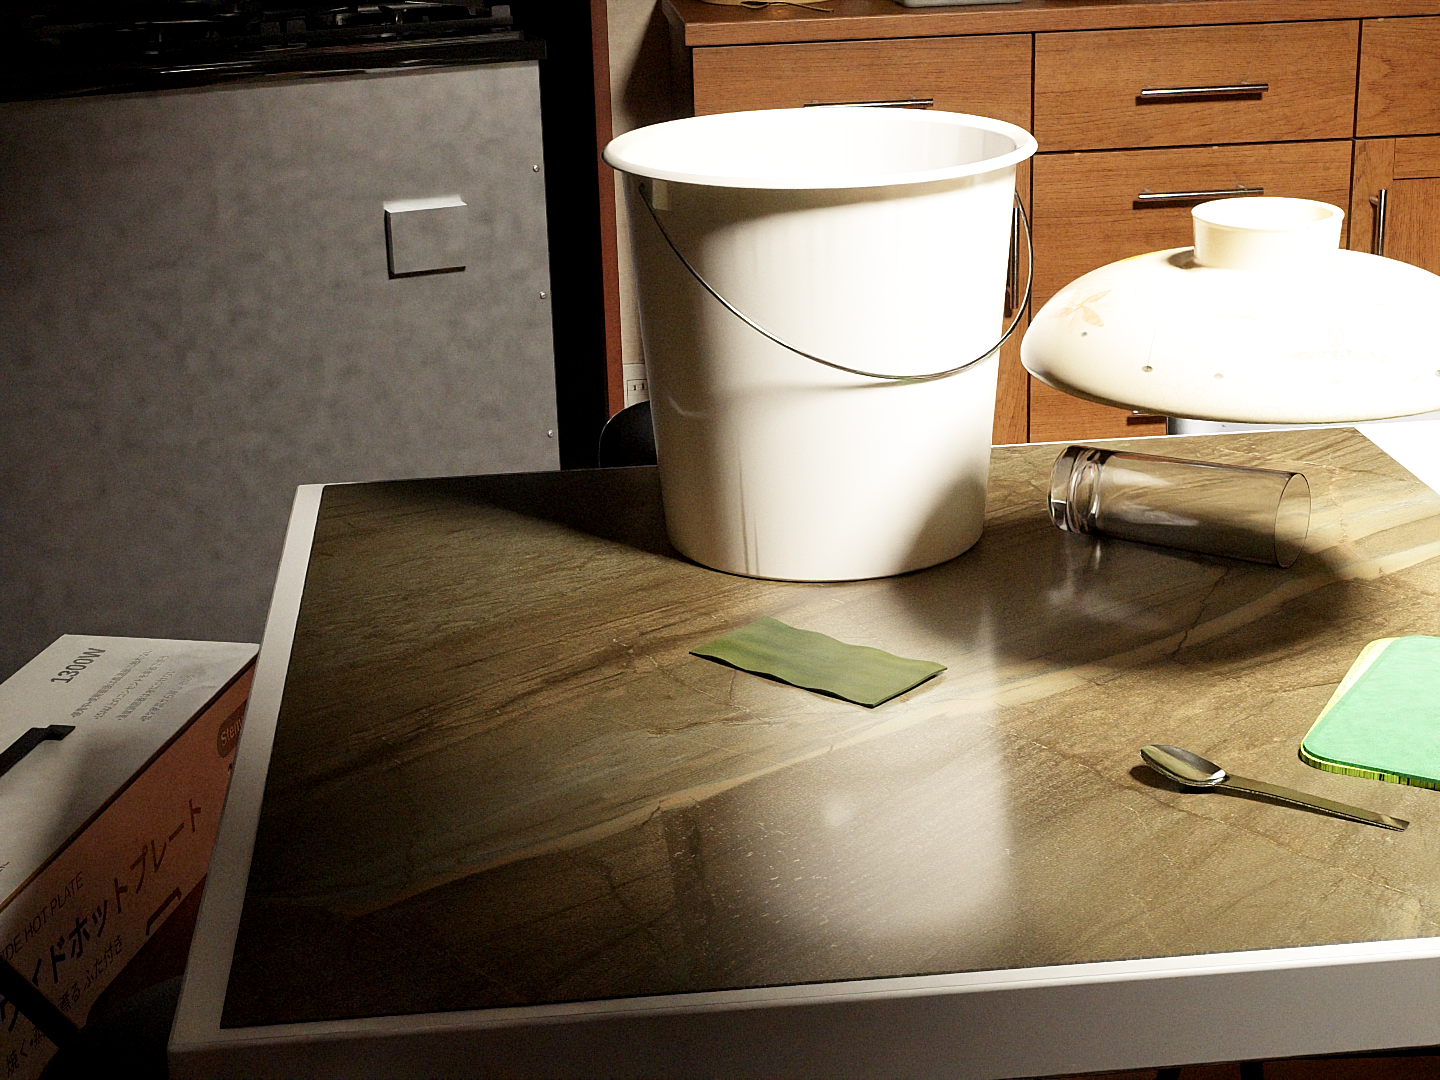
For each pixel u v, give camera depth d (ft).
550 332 9.287
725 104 10.166
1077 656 4.566
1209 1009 3.456
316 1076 3.349
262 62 8.500
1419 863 3.712
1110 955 3.467
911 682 4.430
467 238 8.976
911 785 4.038
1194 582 4.933
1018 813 3.923
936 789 4.020
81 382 8.672
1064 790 4.001
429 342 9.117
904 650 4.622
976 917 3.588
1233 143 10.504
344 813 3.999
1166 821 3.878
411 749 4.242
